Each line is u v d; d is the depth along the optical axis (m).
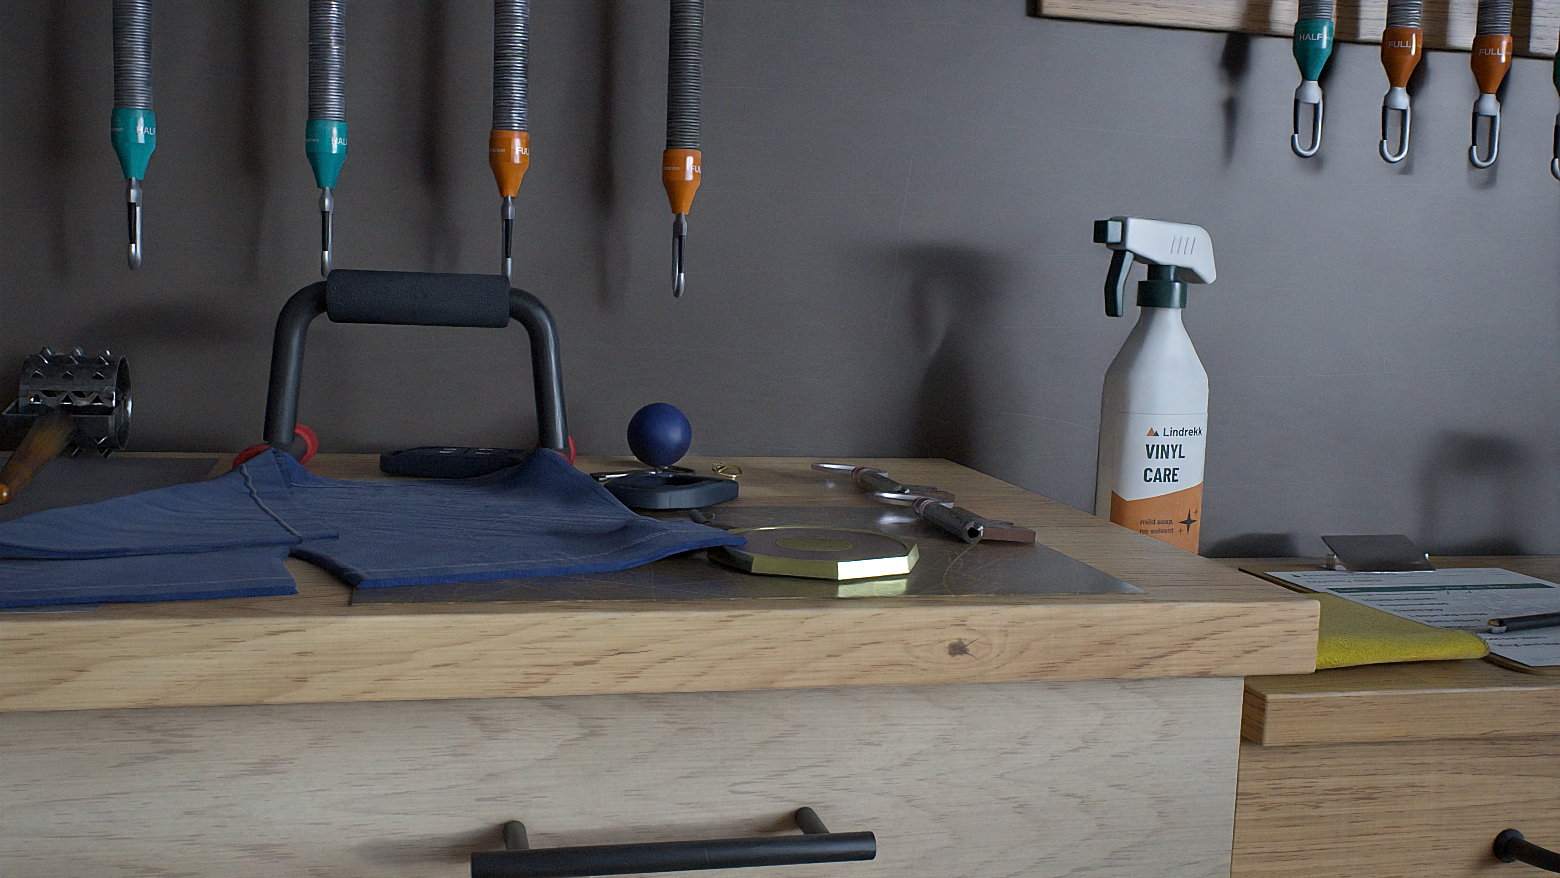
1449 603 1.098
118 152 0.999
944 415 1.214
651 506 0.878
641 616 0.639
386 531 0.771
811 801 0.693
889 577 0.725
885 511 0.921
